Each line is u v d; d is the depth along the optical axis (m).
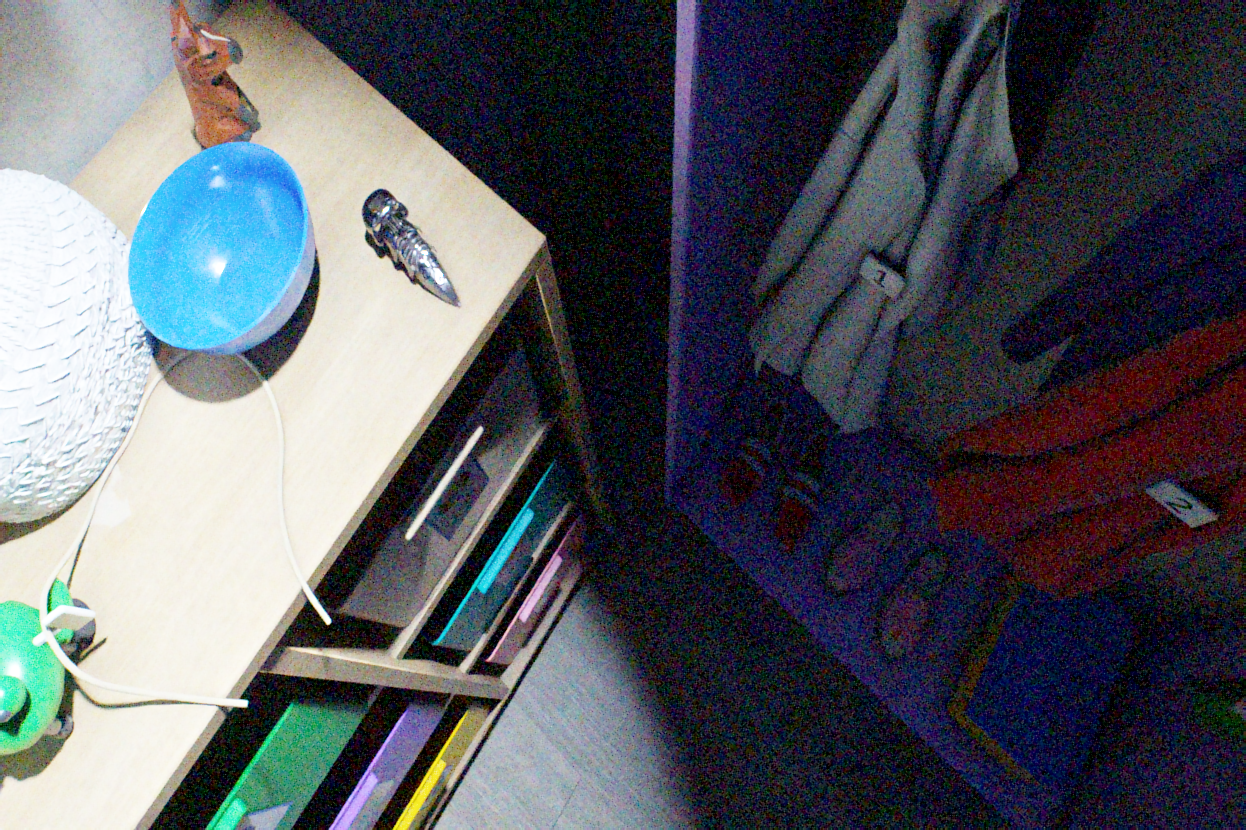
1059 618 1.036
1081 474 0.533
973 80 0.418
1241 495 0.450
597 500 1.067
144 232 0.468
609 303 1.264
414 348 0.486
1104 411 0.482
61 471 0.447
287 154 0.541
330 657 0.534
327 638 0.558
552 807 1.189
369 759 0.868
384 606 0.618
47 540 0.466
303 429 0.475
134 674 0.437
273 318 0.448
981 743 1.091
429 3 0.793
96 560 0.460
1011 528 0.639
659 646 1.250
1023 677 1.018
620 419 1.375
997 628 1.086
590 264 1.140
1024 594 1.050
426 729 0.882
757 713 1.207
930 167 0.460
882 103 0.459
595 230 1.067
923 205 0.487
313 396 0.481
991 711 1.008
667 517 1.314
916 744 1.176
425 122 0.881
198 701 0.426
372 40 0.750
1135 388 0.456
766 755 1.188
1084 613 1.036
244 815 0.546
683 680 1.231
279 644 0.462
